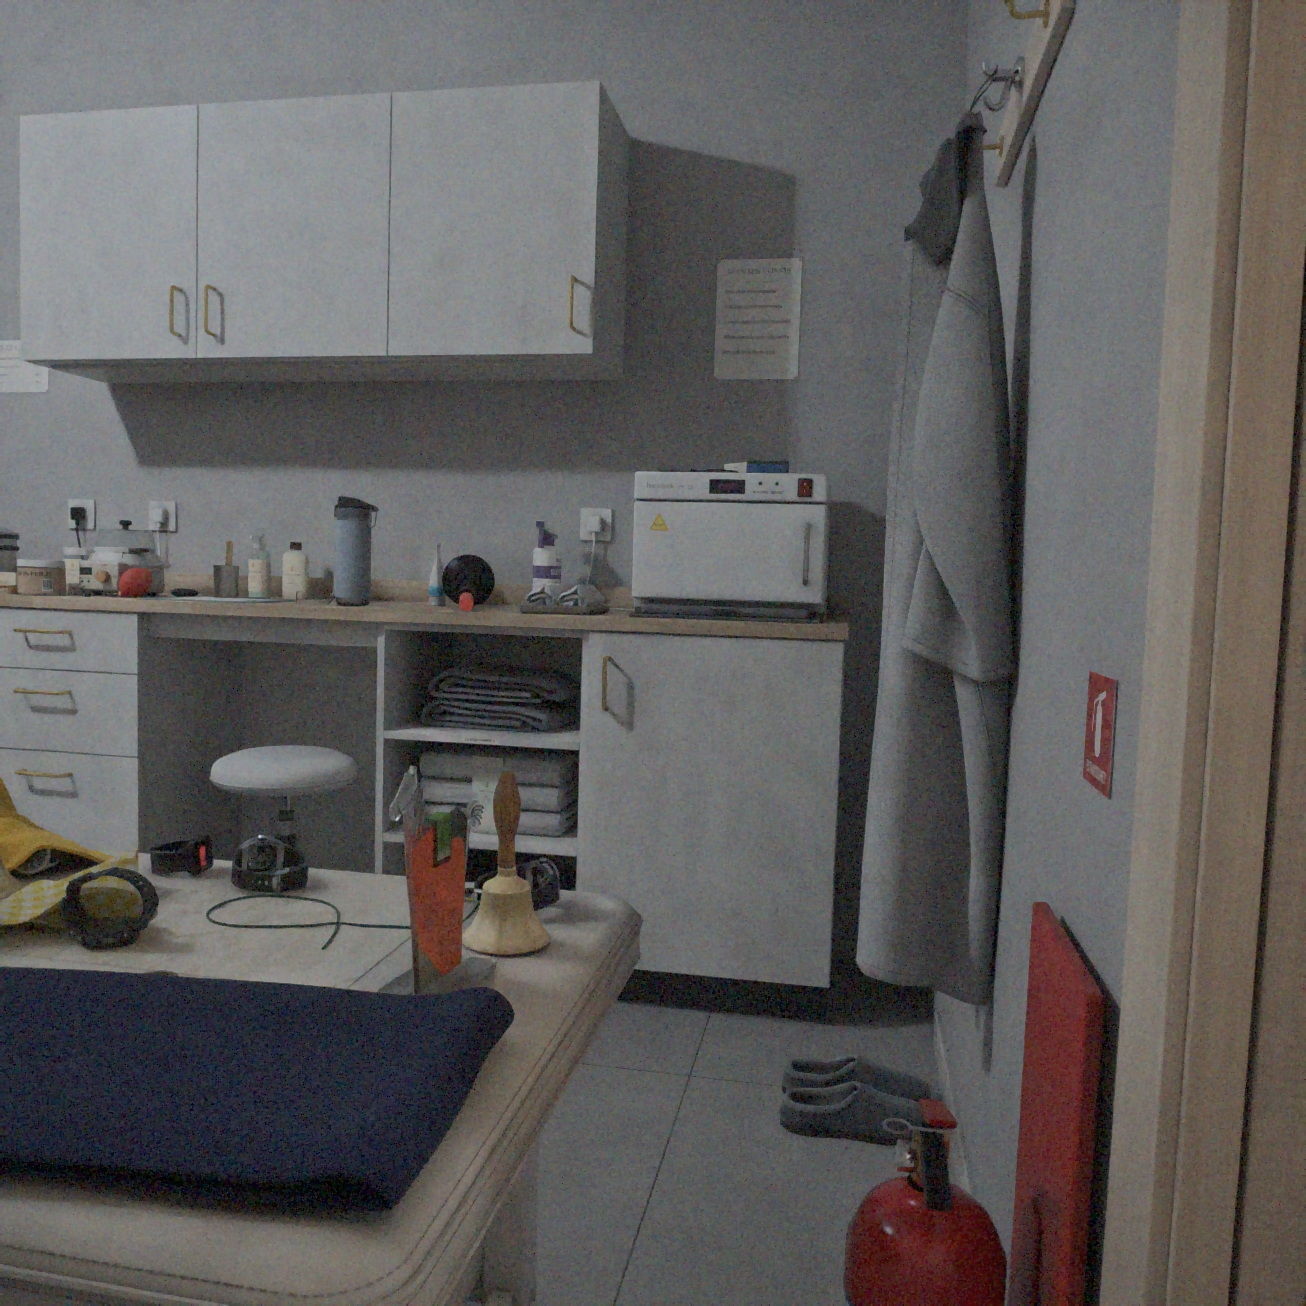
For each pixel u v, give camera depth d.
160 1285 0.544
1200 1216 0.671
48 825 2.618
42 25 2.991
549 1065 0.812
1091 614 0.993
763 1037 2.280
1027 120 1.481
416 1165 0.594
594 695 2.345
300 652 2.945
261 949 0.957
